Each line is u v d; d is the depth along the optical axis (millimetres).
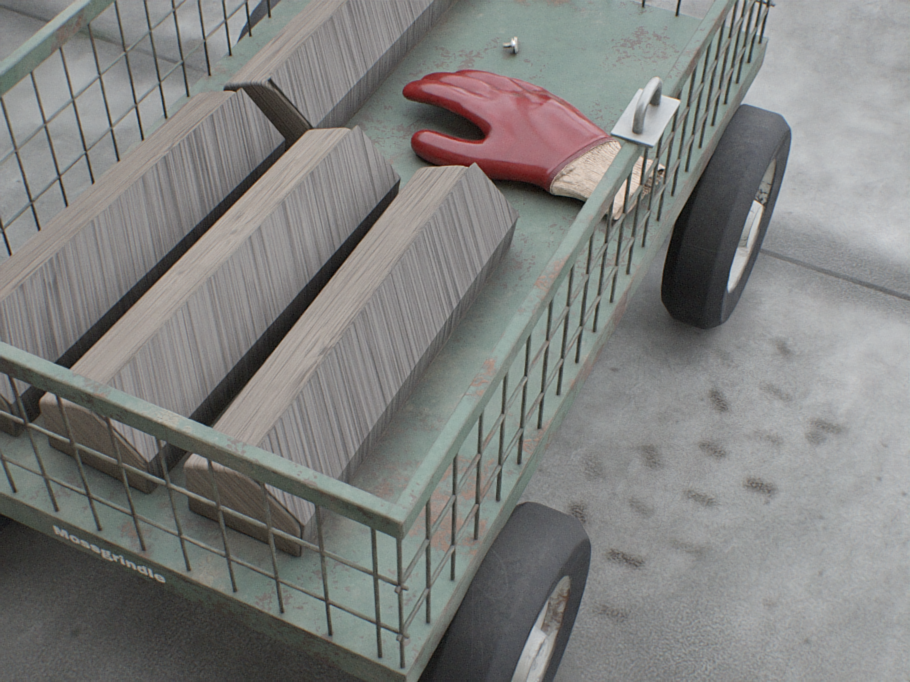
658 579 1313
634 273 1209
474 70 1368
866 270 1613
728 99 1385
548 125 1283
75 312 1088
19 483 1041
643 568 1322
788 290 1588
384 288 1071
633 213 1264
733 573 1319
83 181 1704
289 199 1141
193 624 1272
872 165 1747
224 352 1064
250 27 1442
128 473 1025
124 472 931
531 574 1023
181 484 1043
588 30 1466
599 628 1275
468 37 1454
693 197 1377
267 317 1098
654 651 1259
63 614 1278
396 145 1328
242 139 1230
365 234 1212
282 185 1168
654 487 1389
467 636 1003
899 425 1450
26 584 1300
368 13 1356
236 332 1076
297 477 821
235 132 1228
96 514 997
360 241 1209
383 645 950
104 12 1959
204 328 1058
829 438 1436
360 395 1027
